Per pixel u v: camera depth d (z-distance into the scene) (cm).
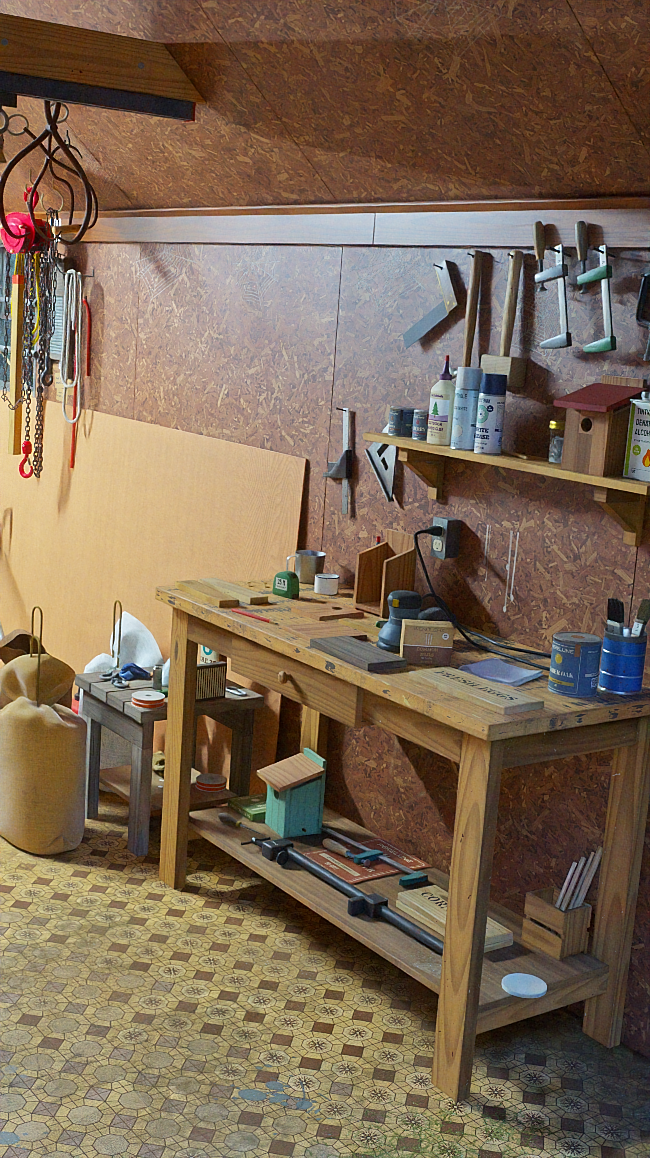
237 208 441.1
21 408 569.7
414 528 385.1
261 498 443.7
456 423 347.3
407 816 394.7
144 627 480.5
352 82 347.6
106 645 530.6
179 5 370.6
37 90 375.3
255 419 447.1
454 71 317.9
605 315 318.4
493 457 335.7
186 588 385.2
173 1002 336.7
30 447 553.1
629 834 320.3
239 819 402.7
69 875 405.1
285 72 363.6
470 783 292.8
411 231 376.1
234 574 457.1
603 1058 324.8
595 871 331.8
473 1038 301.3
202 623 378.7
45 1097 293.7
